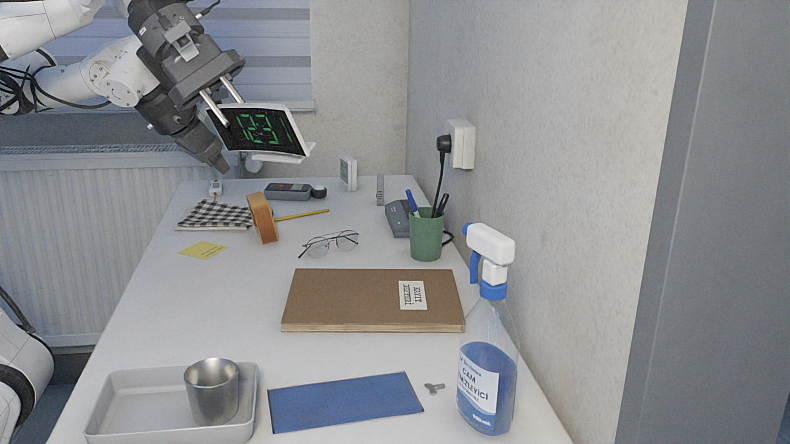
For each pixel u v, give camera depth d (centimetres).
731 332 65.5
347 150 207.7
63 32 95.3
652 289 64.4
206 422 83.9
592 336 79.9
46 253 193.0
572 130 83.5
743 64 55.7
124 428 83.8
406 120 206.7
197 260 132.8
